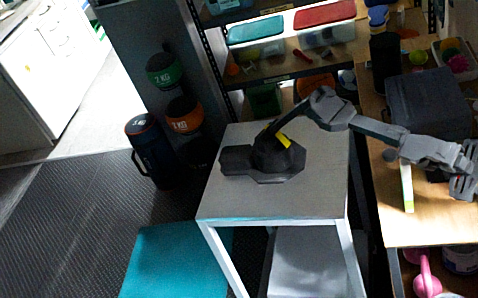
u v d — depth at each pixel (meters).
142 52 2.552
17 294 2.664
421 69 1.676
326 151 1.511
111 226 2.853
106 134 3.688
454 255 1.459
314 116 1.180
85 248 2.776
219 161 1.548
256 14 2.409
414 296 1.494
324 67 2.575
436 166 1.138
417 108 1.421
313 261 1.866
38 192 3.353
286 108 3.024
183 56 2.539
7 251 2.967
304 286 1.795
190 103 2.499
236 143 1.683
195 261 2.444
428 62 1.740
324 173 1.439
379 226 2.286
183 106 2.481
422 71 1.551
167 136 2.949
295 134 1.623
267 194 1.442
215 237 1.522
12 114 3.607
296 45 2.840
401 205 1.287
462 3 1.972
